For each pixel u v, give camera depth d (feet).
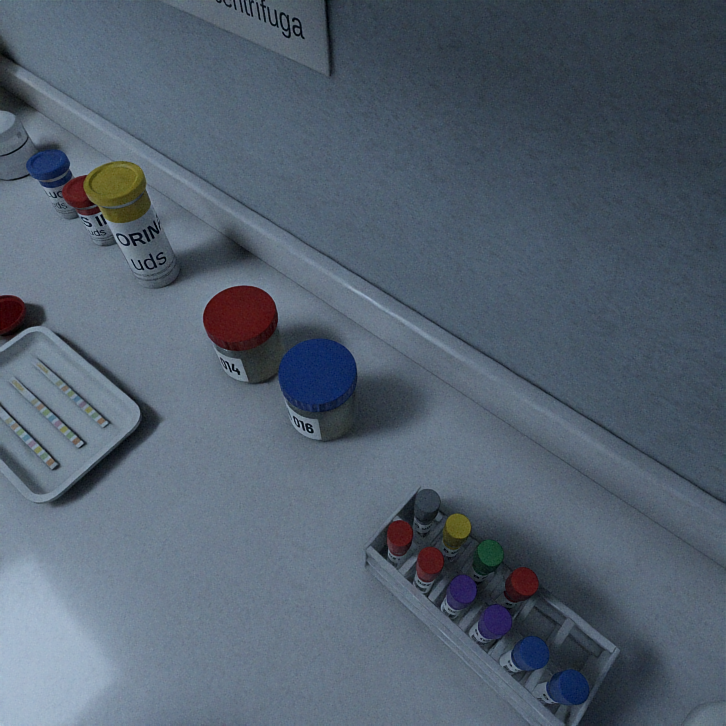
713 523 1.216
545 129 0.935
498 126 0.993
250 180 1.724
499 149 1.024
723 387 1.039
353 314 1.711
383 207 1.368
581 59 0.821
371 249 1.525
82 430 1.542
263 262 1.908
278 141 1.483
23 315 1.726
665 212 0.890
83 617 1.273
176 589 1.303
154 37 1.554
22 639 1.249
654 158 0.845
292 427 1.541
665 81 0.765
